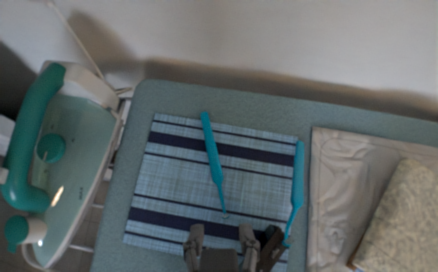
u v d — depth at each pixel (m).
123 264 0.334
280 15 0.315
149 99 0.408
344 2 0.277
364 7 0.277
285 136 0.390
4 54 0.501
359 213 0.356
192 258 0.194
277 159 0.379
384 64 0.366
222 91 0.414
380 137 0.394
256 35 0.358
